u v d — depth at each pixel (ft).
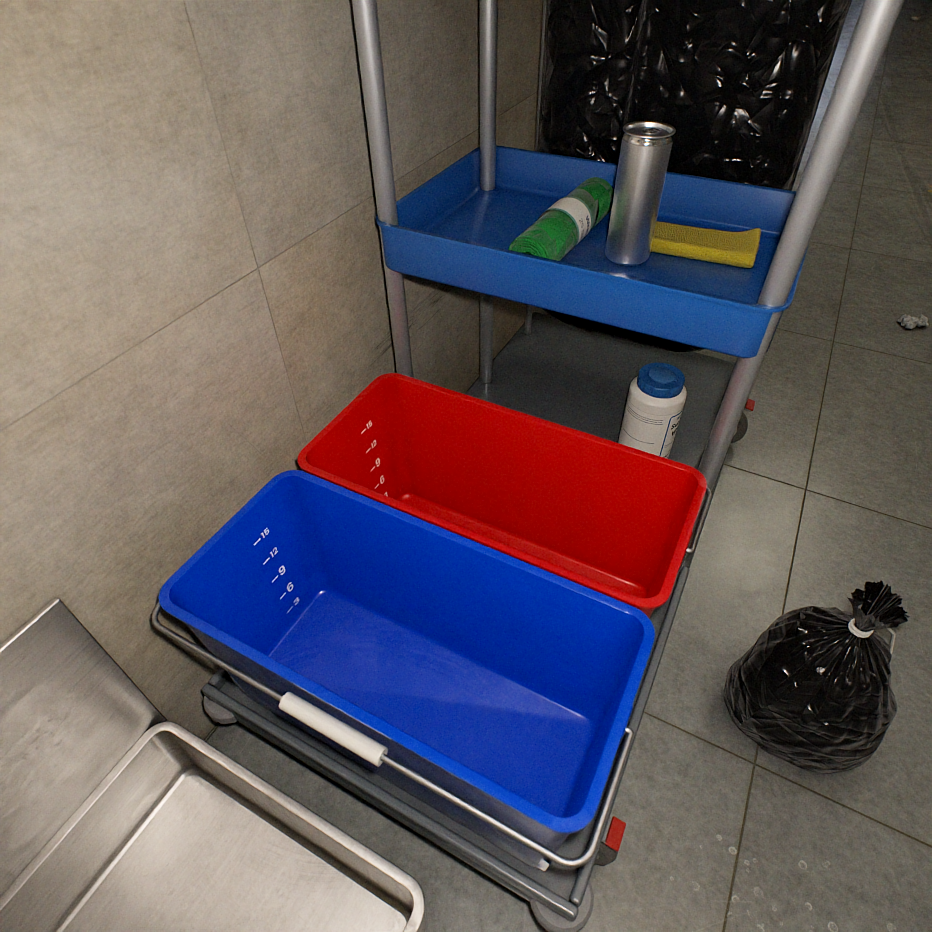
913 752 2.892
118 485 2.067
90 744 2.297
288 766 2.902
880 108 10.023
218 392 2.337
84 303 1.762
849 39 13.674
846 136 1.629
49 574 1.943
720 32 2.516
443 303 3.759
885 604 2.419
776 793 2.778
